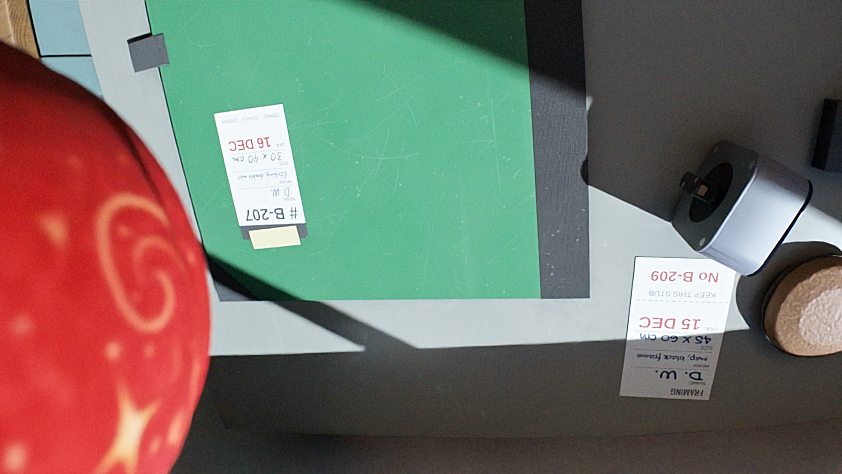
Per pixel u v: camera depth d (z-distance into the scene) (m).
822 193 0.268
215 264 0.392
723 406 0.333
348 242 0.353
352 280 0.364
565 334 0.345
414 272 0.348
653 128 0.283
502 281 0.333
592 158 0.299
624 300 0.325
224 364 0.445
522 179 0.305
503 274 0.331
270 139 0.339
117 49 0.357
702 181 0.244
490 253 0.328
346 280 0.365
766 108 0.262
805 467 0.338
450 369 0.381
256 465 0.495
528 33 0.274
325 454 0.495
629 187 0.299
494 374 0.372
